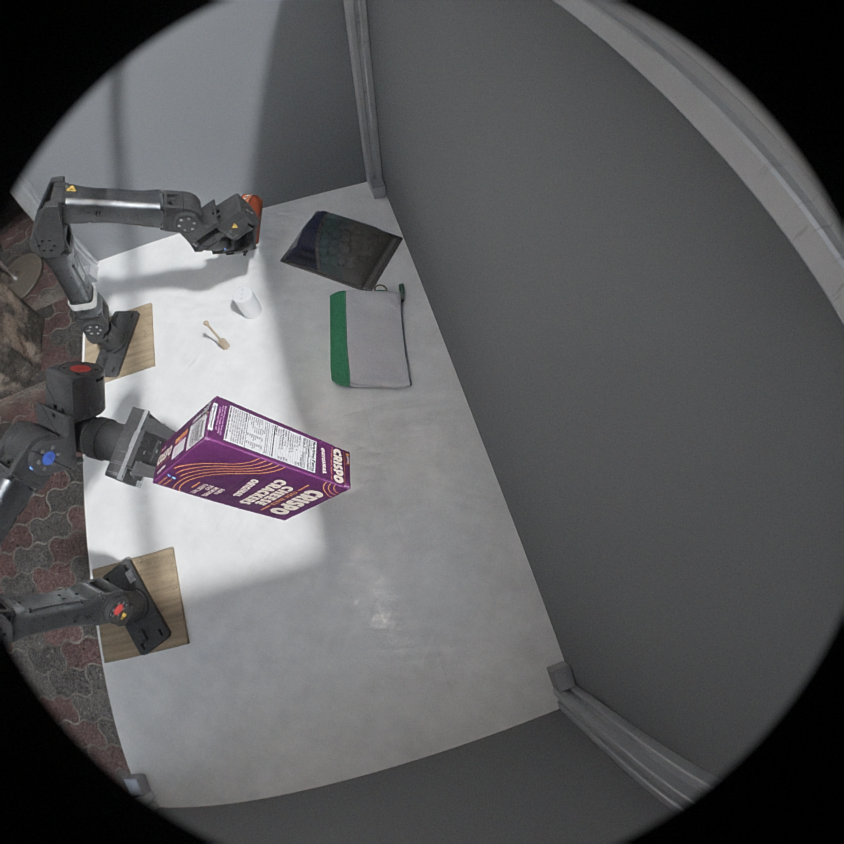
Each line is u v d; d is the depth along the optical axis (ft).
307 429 2.933
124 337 3.121
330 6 2.295
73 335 6.325
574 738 1.903
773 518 0.713
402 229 3.463
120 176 2.887
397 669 2.410
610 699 1.805
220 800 2.123
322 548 2.656
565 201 1.095
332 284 3.358
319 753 2.243
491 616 2.510
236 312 3.277
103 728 4.368
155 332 3.227
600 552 1.537
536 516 2.192
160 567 2.580
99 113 2.361
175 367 3.114
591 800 1.353
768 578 0.752
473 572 2.600
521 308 1.609
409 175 2.670
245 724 2.293
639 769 1.308
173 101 2.538
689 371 0.846
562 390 1.473
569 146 0.990
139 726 2.261
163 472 1.617
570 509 1.712
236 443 1.503
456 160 1.777
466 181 1.747
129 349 3.142
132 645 2.408
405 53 1.927
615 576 1.462
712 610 0.956
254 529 2.698
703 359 0.796
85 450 1.671
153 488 2.791
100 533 2.680
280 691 2.363
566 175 1.048
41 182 2.593
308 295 3.323
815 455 0.594
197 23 2.086
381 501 2.756
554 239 1.218
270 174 3.376
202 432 1.455
